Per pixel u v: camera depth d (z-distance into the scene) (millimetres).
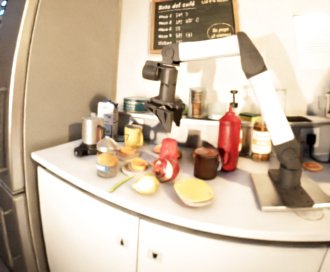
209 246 259
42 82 660
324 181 311
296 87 706
